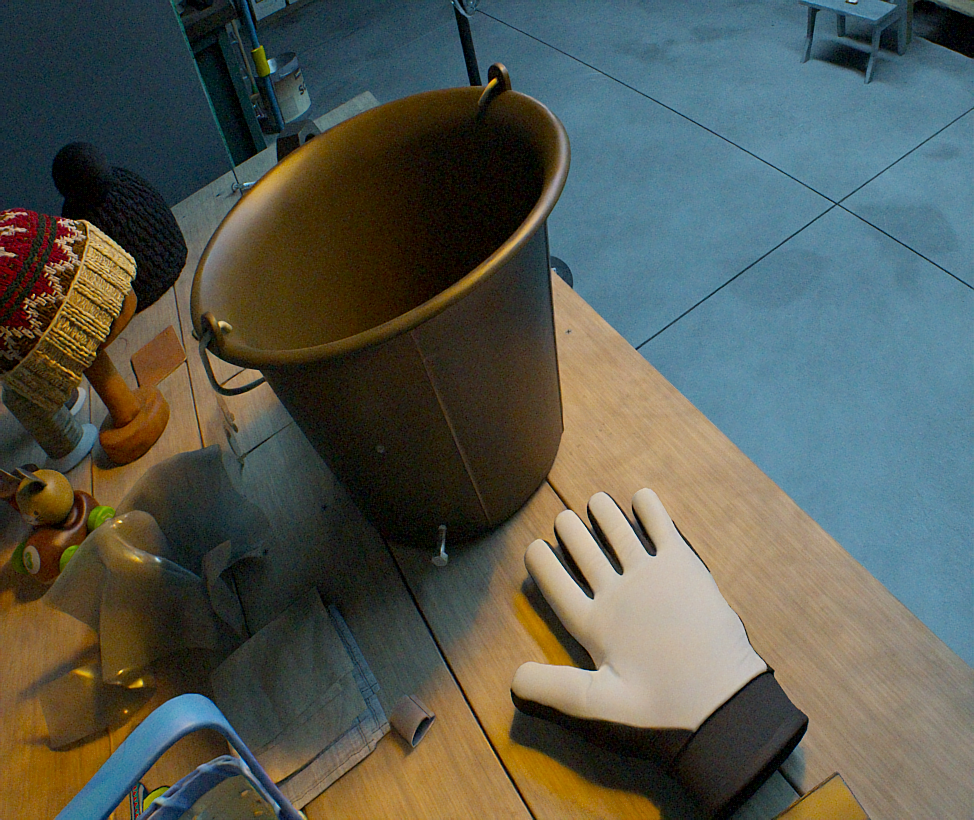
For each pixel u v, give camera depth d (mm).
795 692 501
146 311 902
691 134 2838
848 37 3363
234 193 1100
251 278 545
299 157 600
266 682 514
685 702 453
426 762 483
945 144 2652
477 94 626
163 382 792
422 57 3776
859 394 1877
